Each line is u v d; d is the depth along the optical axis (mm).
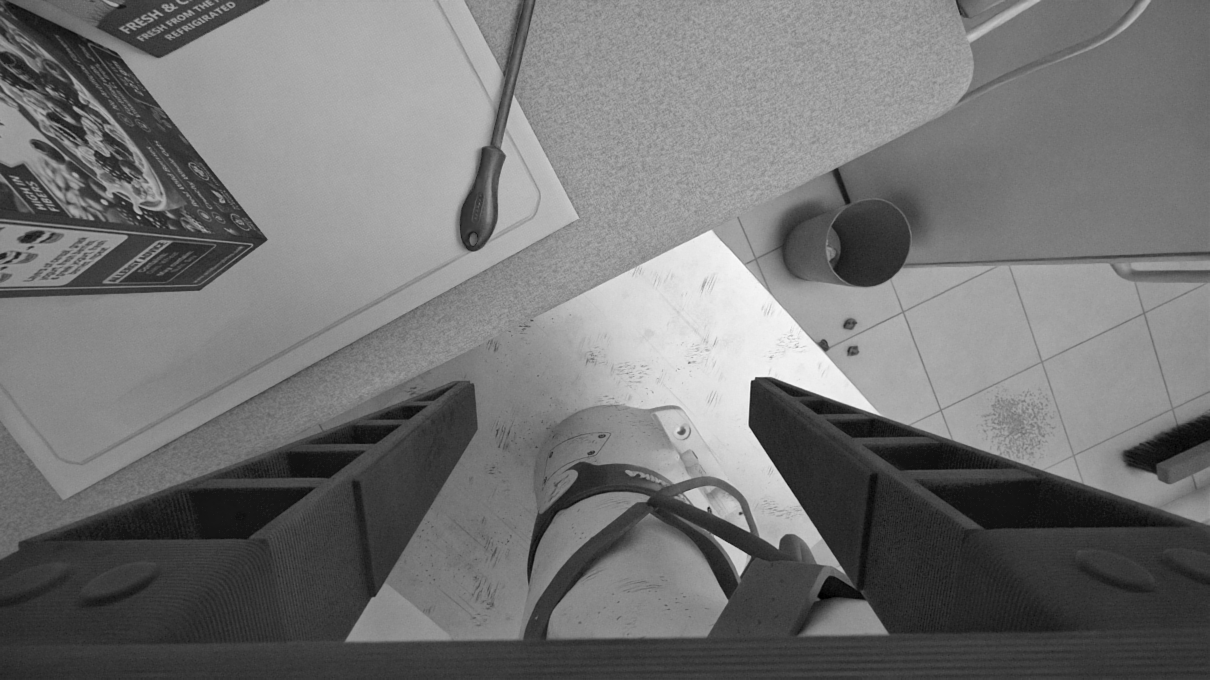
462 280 321
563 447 387
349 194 310
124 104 266
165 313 316
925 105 319
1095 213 644
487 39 301
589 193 318
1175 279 690
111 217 211
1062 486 54
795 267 1155
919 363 1268
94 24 253
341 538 56
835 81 314
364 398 336
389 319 323
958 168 819
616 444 360
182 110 298
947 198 873
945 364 1272
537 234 319
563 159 314
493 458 428
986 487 56
